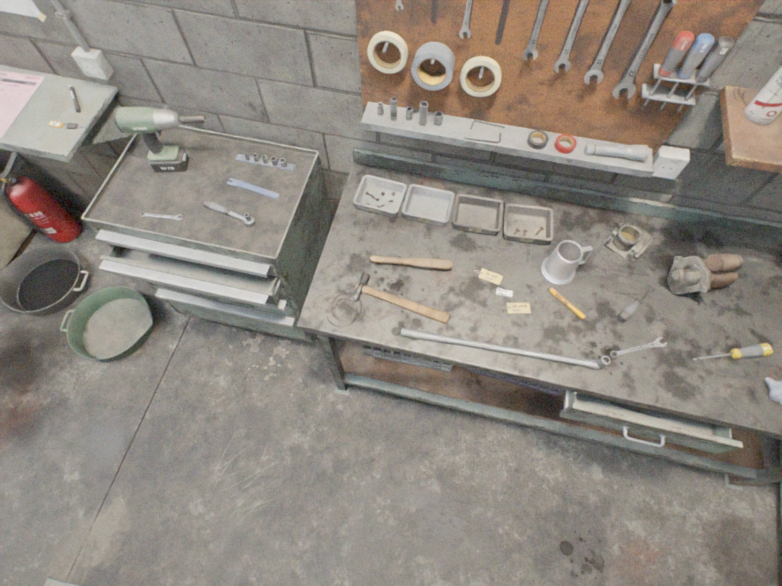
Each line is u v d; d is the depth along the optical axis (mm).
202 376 2335
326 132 1717
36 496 2097
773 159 1115
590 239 1634
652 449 2000
